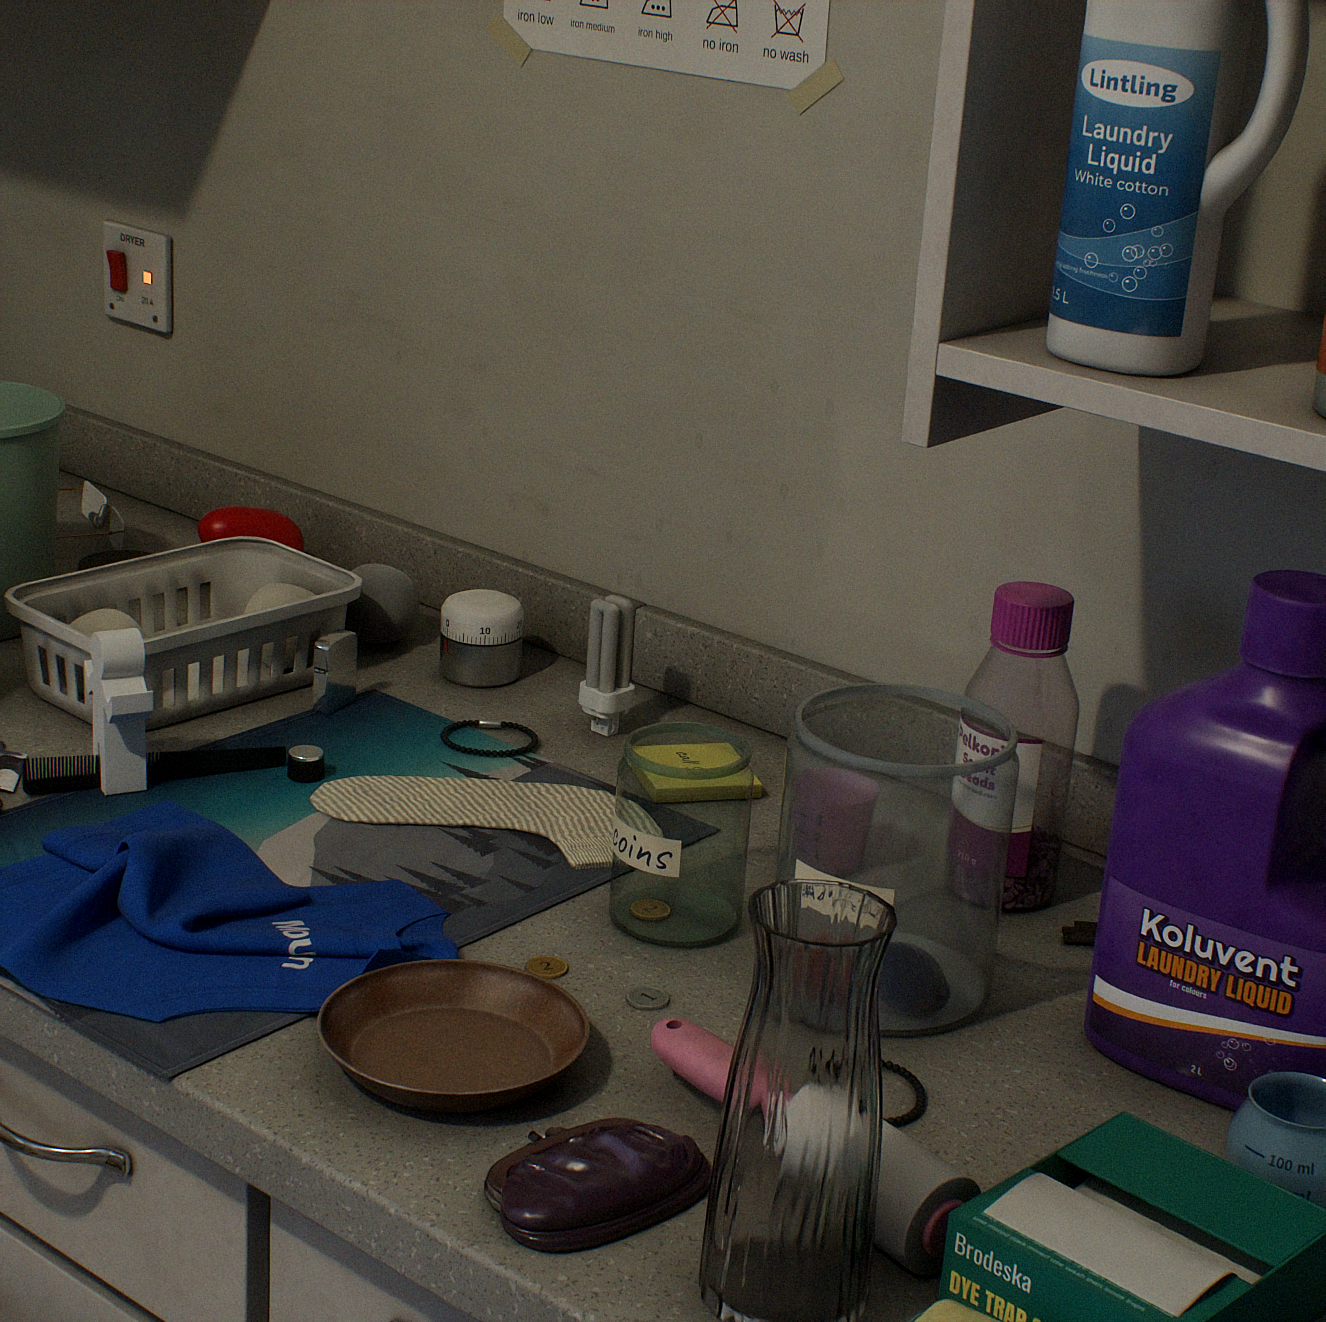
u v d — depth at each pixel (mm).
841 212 1706
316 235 2055
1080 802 1667
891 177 1673
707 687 1862
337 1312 1314
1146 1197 1183
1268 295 1515
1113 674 1651
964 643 1724
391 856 1593
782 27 1701
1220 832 1320
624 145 1818
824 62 1685
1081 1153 1217
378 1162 1261
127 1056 1339
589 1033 1348
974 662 1722
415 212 1974
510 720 1825
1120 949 1381
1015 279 1406
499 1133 1294
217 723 1784
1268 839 1304
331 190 2030
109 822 1607
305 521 2117
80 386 2311
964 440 1684
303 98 2026
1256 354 1385
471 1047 1367
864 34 1660
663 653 1883
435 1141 1283
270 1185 1288
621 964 1478
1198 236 1293
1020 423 1652
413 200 1972
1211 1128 1345
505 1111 1315
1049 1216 1156
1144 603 1622
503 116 1889
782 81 1711
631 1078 1355
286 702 1829
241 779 1691
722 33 1734
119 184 2205
